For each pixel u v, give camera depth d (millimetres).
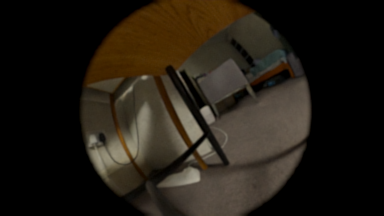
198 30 101
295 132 106
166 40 99
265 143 209
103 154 155
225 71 903
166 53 133
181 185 219
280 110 292
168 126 450
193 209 88
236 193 101
